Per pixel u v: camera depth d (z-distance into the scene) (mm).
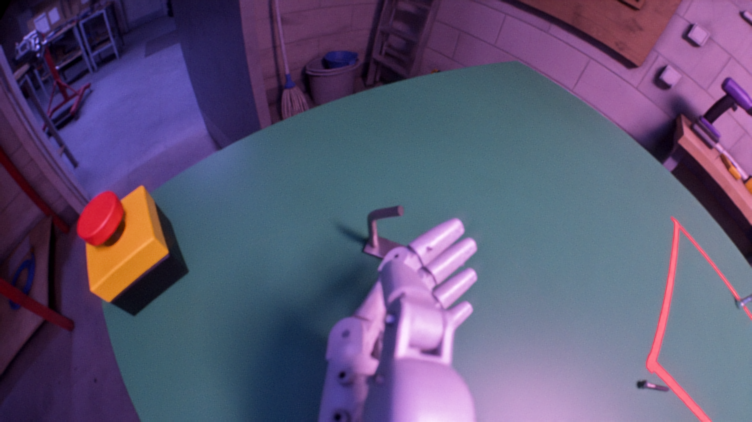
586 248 278
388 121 317
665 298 270
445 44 1430
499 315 213
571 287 245
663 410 190
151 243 121
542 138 383
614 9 732
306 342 168
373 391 53
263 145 253
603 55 923
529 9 998
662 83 812
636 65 848
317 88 1469
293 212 219
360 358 92
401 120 324
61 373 358
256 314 168
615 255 285
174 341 136
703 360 234
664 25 636
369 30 1593
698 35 566
